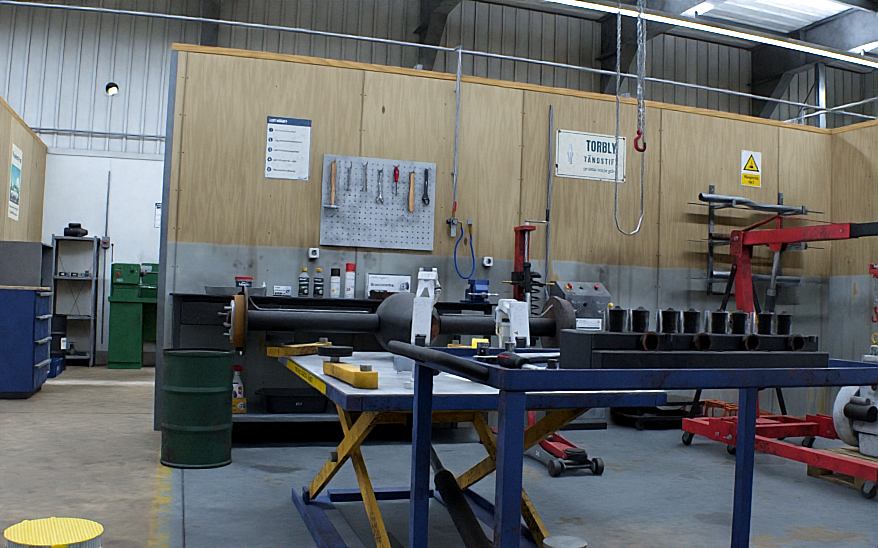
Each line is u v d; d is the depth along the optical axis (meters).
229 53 5.249
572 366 1.465
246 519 3.193
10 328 6.089
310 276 5.429
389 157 5.609
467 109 5.797
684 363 1.415
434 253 5.714
